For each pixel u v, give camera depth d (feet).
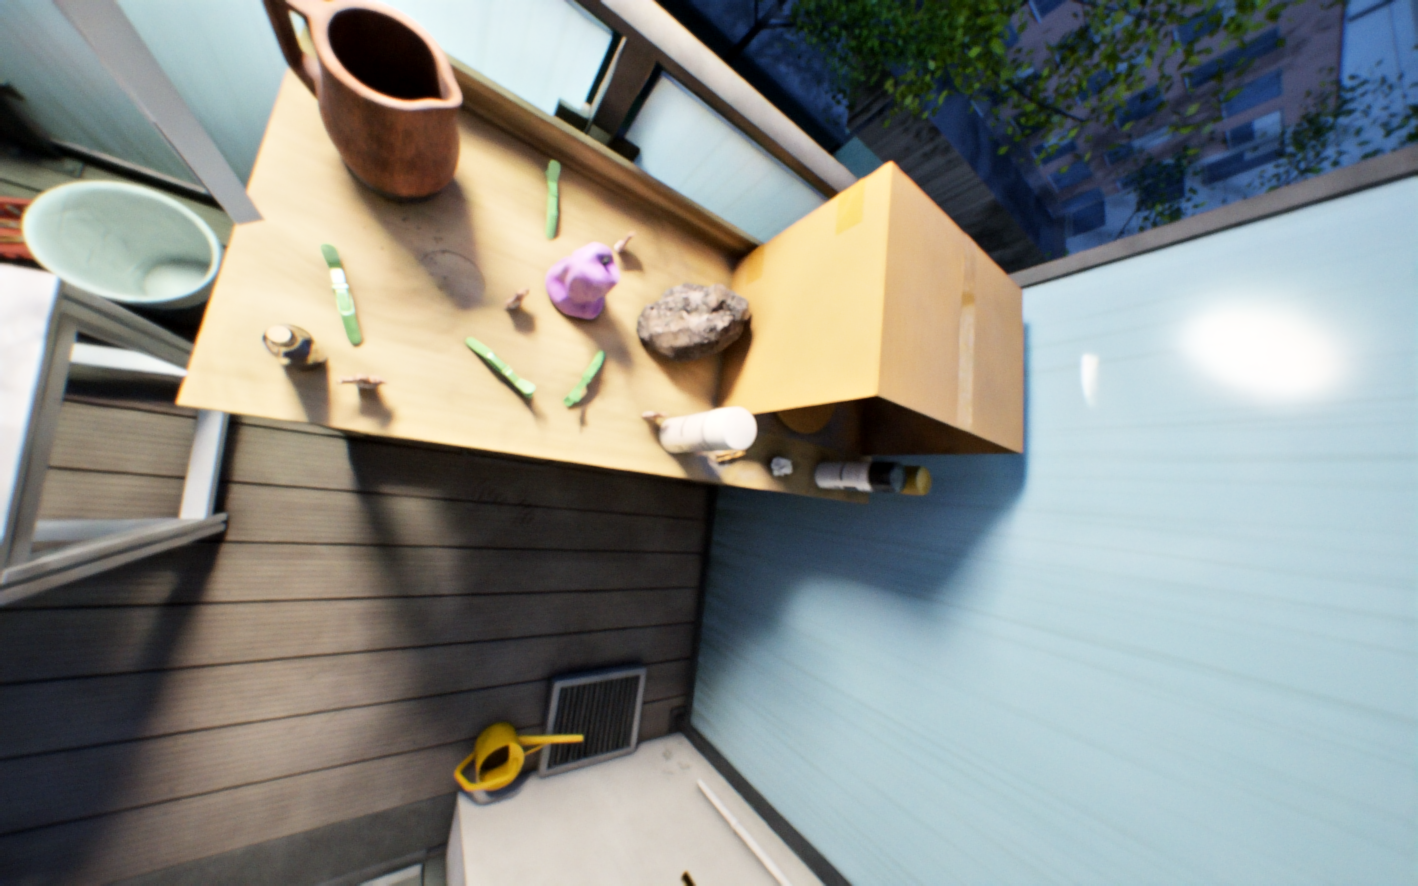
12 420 1.526
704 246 2.695
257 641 3.339
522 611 4.478
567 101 2.039
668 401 2.474
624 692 5.023
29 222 2.328
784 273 2.362
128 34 0.473
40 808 2.734
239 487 3.328
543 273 2.092
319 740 3.514
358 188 1.685
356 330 1.628
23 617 2.736
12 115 2.554
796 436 3.079
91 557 1.930
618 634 5.086
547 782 4.323
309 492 3.563
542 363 2.065
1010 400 2.528
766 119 1.977
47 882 2.734
